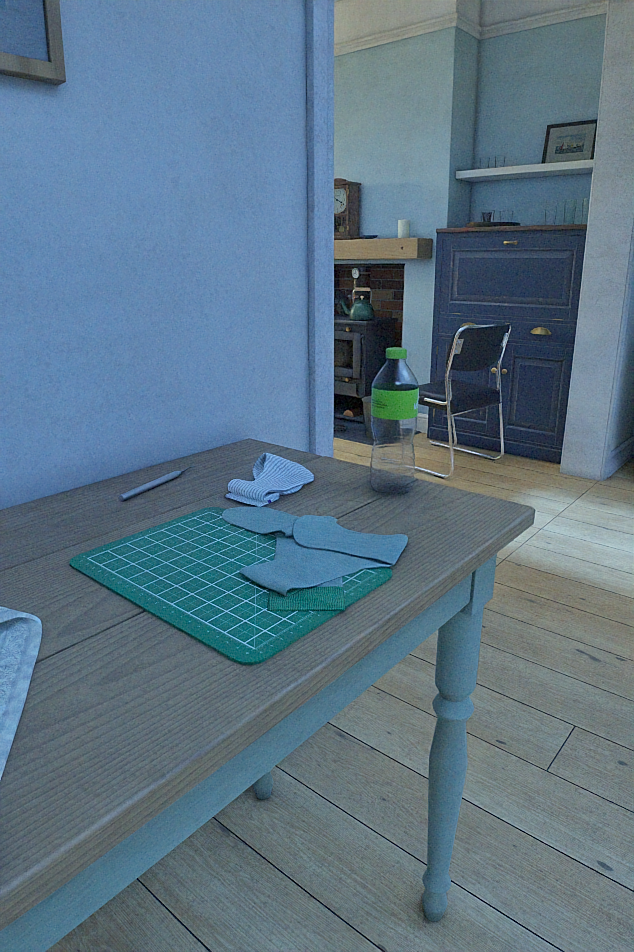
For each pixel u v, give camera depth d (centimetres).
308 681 50.0
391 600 60.9
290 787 135.7
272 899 110.5
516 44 352.2
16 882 32.6
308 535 73.3
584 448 328.2
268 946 102.3
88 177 85.9
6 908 32.1
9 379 83.3
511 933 103.8
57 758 41.1
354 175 410.3
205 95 97.6
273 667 50.8
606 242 296.6
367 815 128.4
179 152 96.2
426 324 403.0
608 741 147.4
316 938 103.6
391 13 365.3
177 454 108.2
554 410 350.4
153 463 104.6
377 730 152.6
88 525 78.8
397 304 464.5
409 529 77.2
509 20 351.1
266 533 74.4
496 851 119.5
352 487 91.8
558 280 331.0
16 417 85.1
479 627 86.8
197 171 99.5
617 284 298.2
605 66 277.4
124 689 48.1
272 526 77.0
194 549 71.4
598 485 320.6
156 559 69.0
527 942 102.2
